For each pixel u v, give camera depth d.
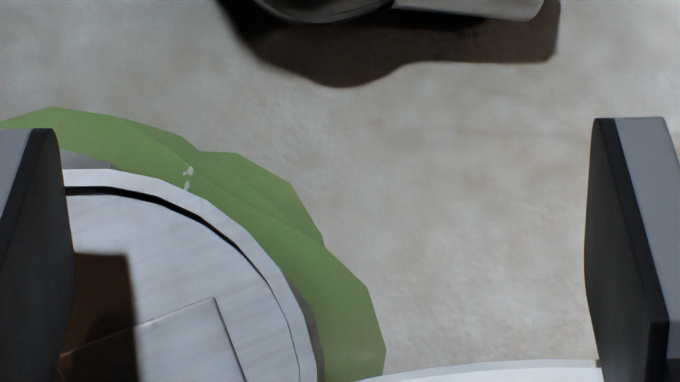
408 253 0.233
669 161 0.151
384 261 0.233
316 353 0.191
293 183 0.232
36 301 0.153
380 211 0.233
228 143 0.231
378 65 0.234
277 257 0.193
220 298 0.188
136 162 0.193
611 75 0.238
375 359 0.196
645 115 0.238
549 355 0.234
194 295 0.187
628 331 0.142
